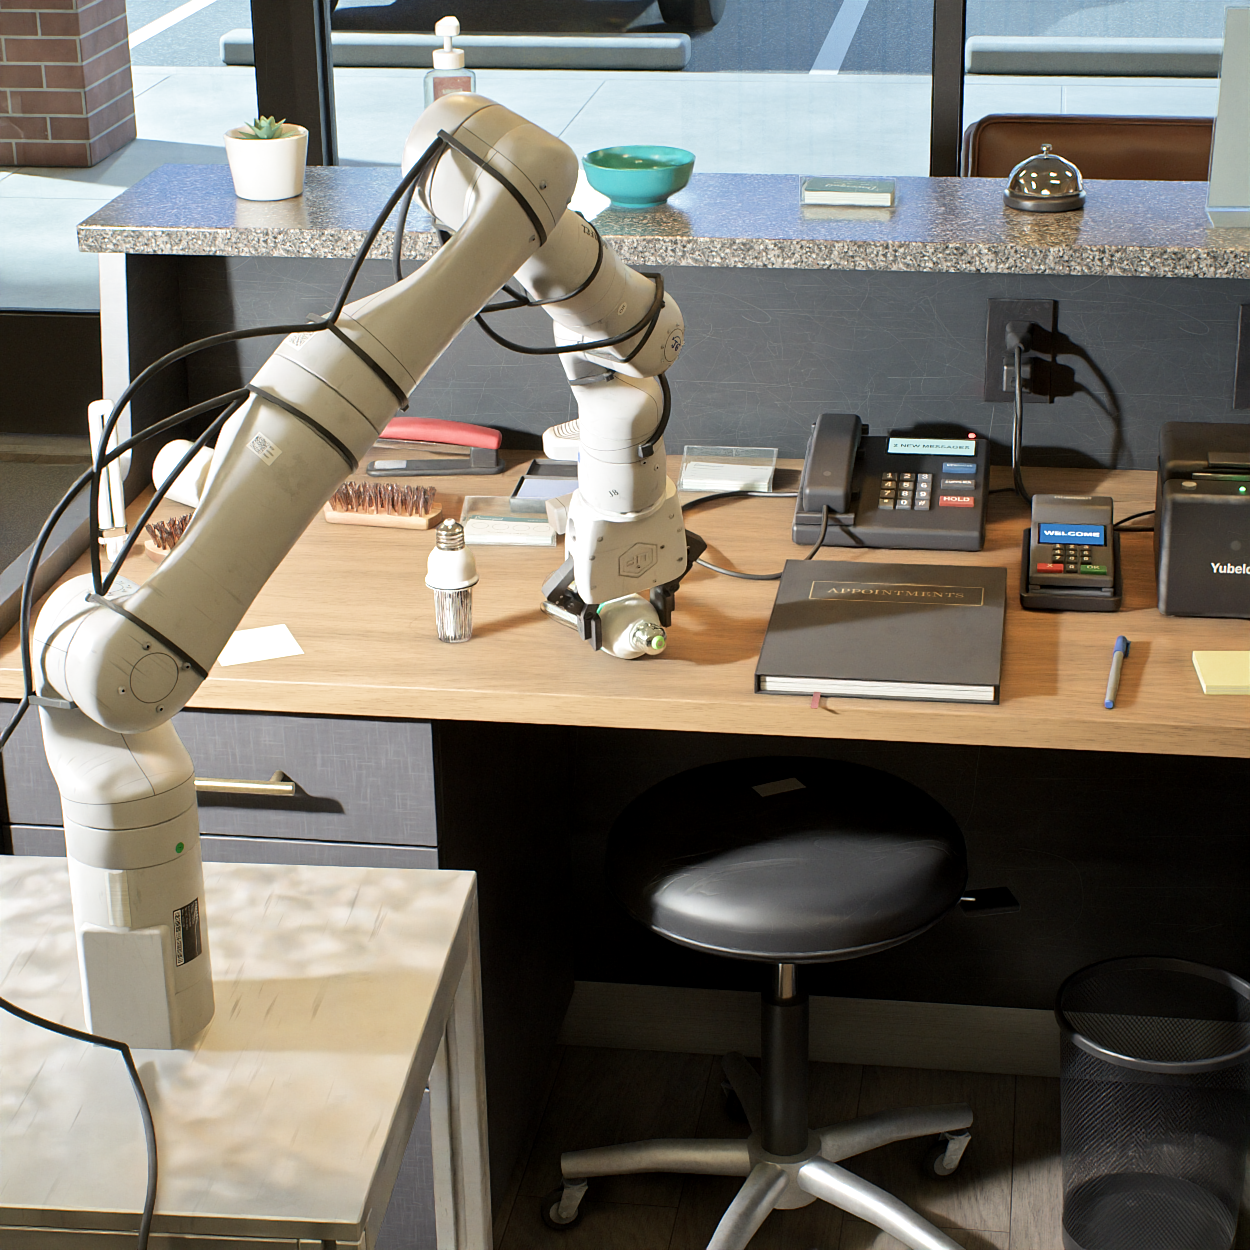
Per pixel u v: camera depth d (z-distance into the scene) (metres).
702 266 2.855
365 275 2.917
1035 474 2.861
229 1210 1.700
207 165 3.001
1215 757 2.979
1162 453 2.527
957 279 2.818
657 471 2.247
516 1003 2.844
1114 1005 3.115
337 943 2.018
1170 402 2.833
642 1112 3.109
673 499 2.291
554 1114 3.109
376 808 2.432
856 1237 2.876
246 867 2.135
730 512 2.767
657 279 2.125
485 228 1.817
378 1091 1.826
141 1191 1.721
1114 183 2.844
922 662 2.345
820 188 2.772
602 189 2.764
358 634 2.479
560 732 3.043
